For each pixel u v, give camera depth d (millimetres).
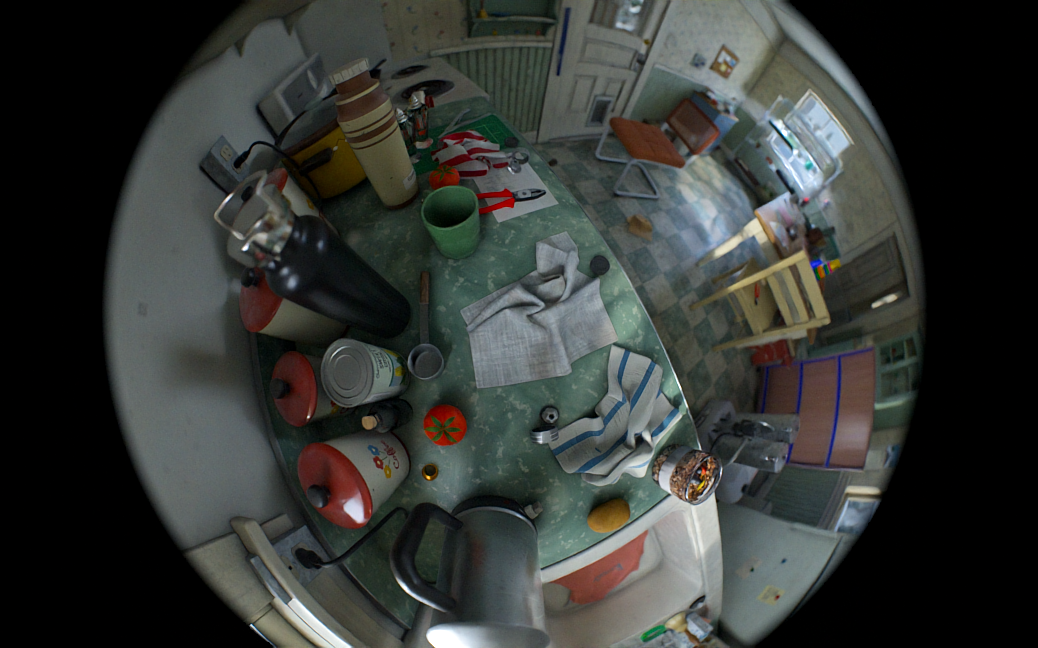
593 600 322
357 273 181
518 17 556
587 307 359
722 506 819
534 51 862
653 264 1452
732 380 1261
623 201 1590
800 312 580
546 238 388
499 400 316
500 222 393
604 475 259
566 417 314
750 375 1279
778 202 890
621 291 373
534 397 320
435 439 256
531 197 402
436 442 259
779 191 1637
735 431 718
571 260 340
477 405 312
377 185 319
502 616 70
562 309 317
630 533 252
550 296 346
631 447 284
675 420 294
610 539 250
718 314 1397
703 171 1925
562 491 282
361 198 396
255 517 73
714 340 1336
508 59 886
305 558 76
